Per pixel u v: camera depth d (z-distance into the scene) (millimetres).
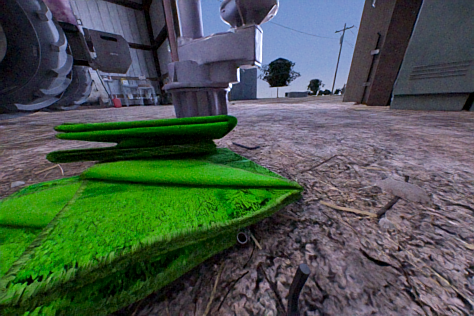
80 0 5061
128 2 5659
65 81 1359
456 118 648
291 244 126
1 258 99
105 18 5528
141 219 101
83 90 2544
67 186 167
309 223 146
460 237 126
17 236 117
